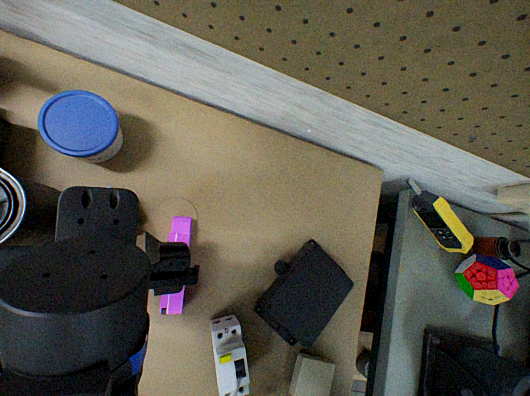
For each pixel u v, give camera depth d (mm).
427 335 516
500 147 326
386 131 400
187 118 416
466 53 214
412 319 524
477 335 563
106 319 114
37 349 106
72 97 325
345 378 426
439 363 495
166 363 358
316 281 399
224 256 401
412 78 253
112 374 127
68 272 125
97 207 179
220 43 270
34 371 109
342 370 426
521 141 305
